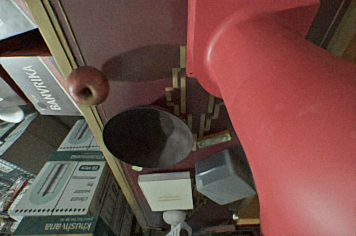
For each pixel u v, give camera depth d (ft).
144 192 1.740
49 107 1.709
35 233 1.955
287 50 0.335
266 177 0.241
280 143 0.227
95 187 2.382
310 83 0.249
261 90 0.307
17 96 1.638
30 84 1.537
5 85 1.556
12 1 1.104
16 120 3.241
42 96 1.620
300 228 0.193
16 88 1.623
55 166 2.607
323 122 0.198
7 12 1.151
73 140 2.999
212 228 2.617
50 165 2.618
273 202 0.231
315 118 0.207
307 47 0.334
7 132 3.347
